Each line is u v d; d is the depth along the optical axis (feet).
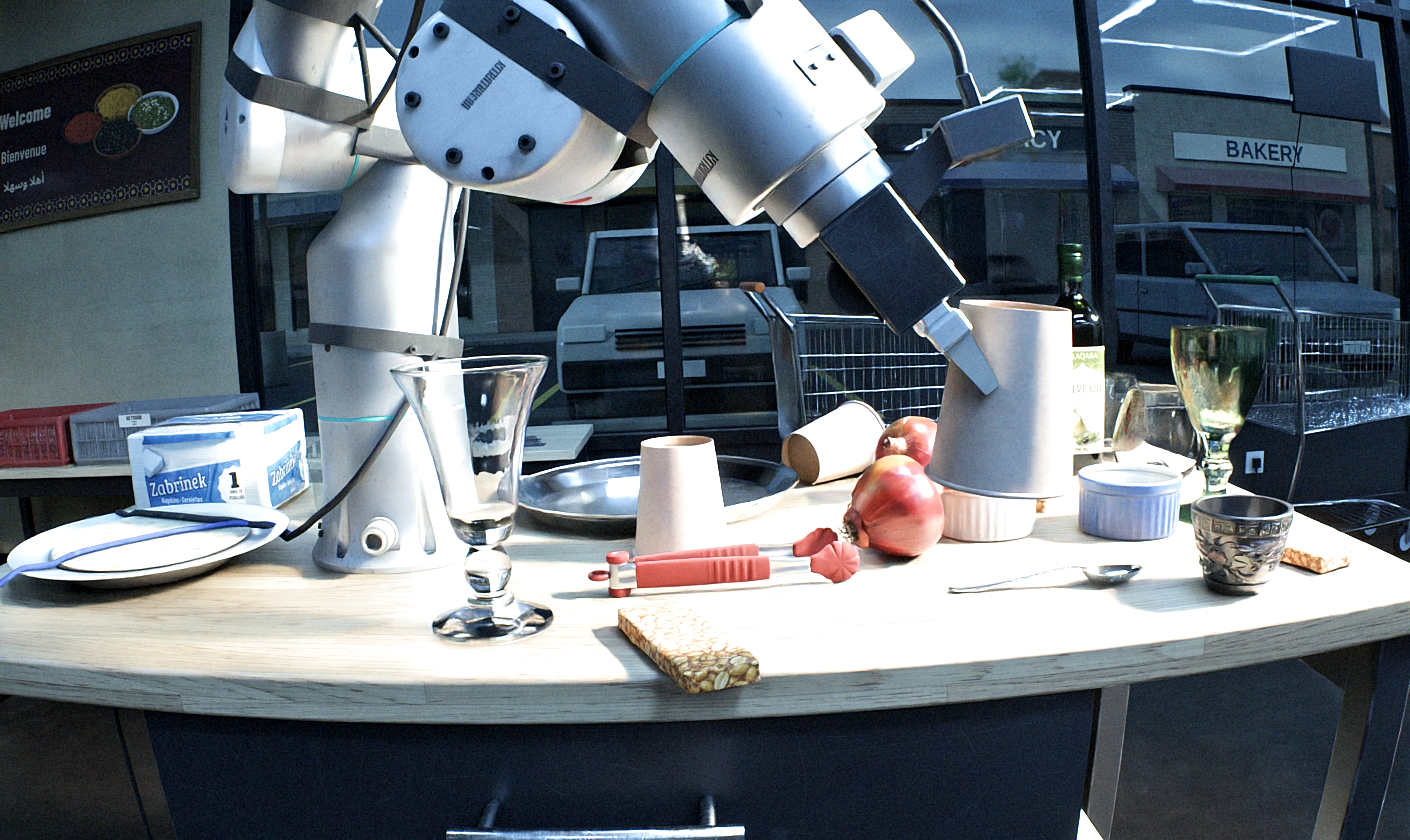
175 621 2.050
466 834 1.688
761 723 1.801
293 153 2.249
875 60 1.481
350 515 2.471
